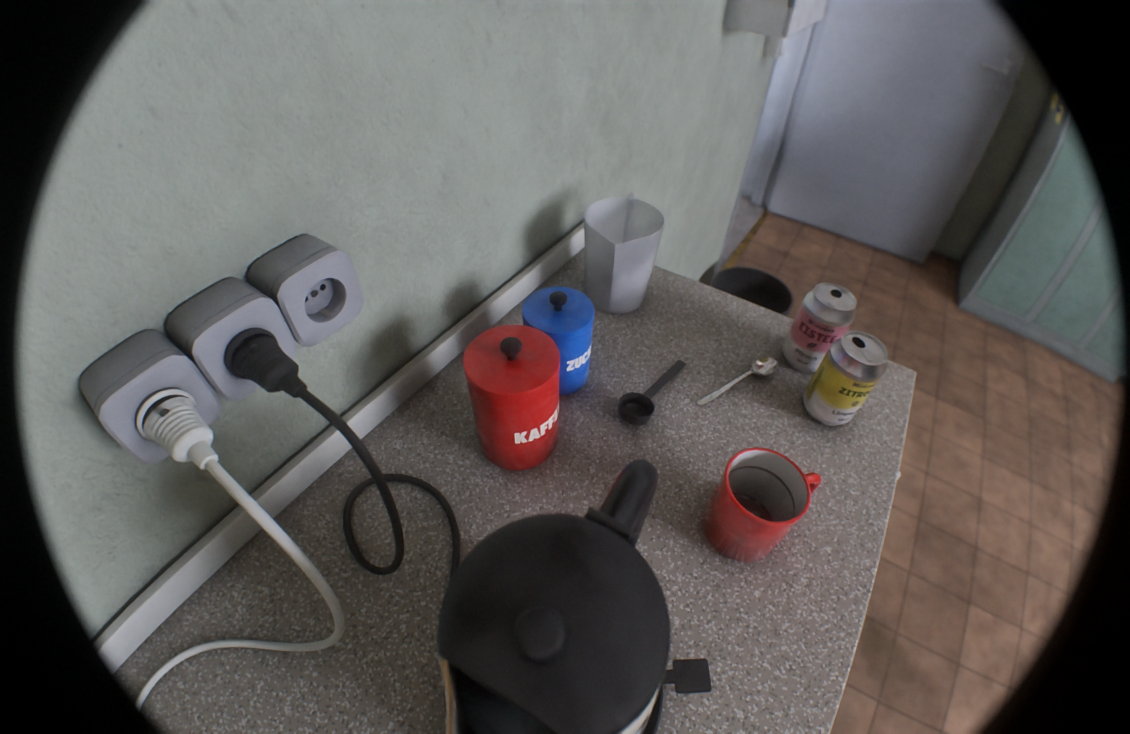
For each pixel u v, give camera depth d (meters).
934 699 1.064
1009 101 1.881
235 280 0.358
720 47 1.032
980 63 1.726
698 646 0.417
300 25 0.321
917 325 2.070
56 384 0.273
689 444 0.568
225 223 0.342
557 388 0.486
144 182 0.280
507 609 0.233
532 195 0.678
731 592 0.451
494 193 0.605
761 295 1.931
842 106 2.162
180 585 0.408
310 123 0.366
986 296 2.043
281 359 0.336
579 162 0.747
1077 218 1.616
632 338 0.690
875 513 0.508
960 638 1.168
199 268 0.339
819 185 2.455
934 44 1.791
